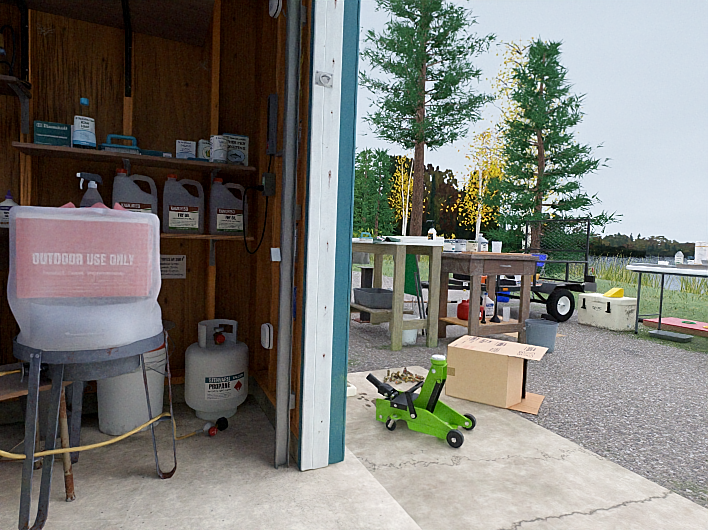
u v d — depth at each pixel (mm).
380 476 1621
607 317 4765
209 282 2277
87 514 1342
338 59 1590
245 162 2241
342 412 1704
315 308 1609
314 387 1632
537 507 1463
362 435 1958
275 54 2314
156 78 2233
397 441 1911
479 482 1604
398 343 3515
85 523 1301
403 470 1669
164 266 2304
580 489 1582
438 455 1798
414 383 2710
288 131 1605
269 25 2291
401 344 3529
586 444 1949
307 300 1594
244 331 2513
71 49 2067
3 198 1991
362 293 4142
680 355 3703
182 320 2362
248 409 2206
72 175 2101
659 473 1717
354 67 1633
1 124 1971
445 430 1916
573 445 1934
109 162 2036
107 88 2141
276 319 2057
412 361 3212
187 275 2359
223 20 2356
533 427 2112
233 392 2048
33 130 1949
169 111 2269
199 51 2314
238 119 2424
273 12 1972
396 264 3460
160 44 2231
